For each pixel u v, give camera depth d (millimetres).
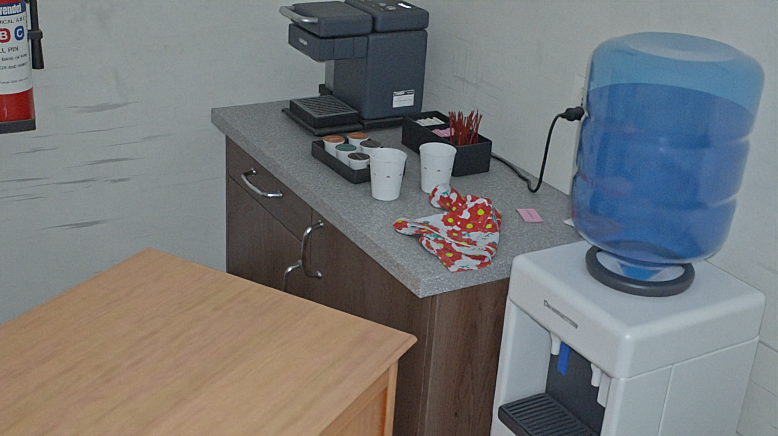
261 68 2663
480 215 1994
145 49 2480
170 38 2502
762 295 1688
